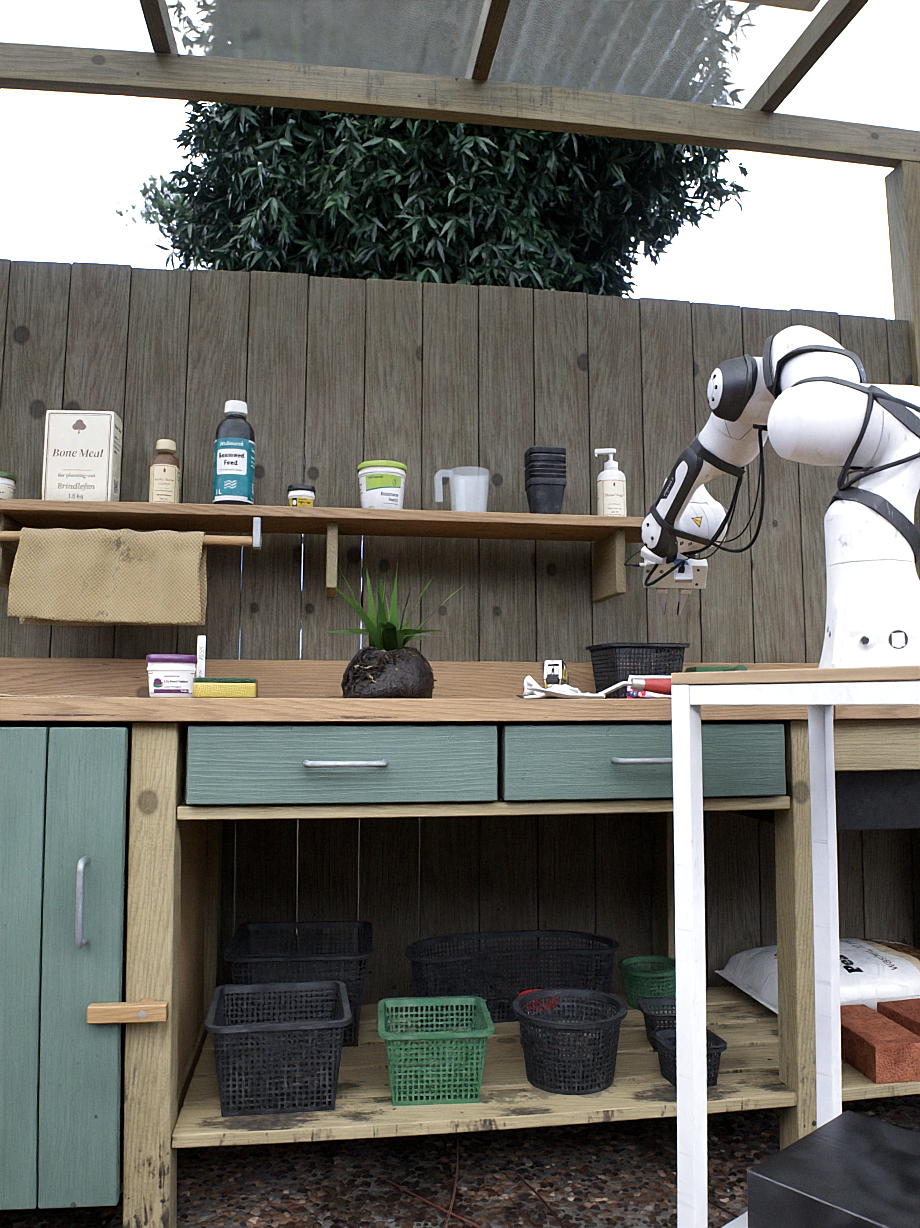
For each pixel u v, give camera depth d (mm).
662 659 2012
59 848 1354
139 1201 1340
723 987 2091
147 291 2198
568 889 2202
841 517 1194
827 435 1184
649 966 2041
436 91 2333
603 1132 1789
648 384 2362
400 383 2266
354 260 4874
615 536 2106
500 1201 1535
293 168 4881
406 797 1448
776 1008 1869
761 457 1580
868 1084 1536
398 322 2281
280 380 2223
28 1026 1322
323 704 1430
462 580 2239
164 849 1397
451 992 1830
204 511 1940
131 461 2153
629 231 5325
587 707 1491
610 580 2135
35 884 1344
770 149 2485
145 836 1395
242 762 1417
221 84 2252
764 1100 1499
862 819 1664
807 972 1526
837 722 1583
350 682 1738
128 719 1386
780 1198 1108
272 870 2107
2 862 1340
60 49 2201
